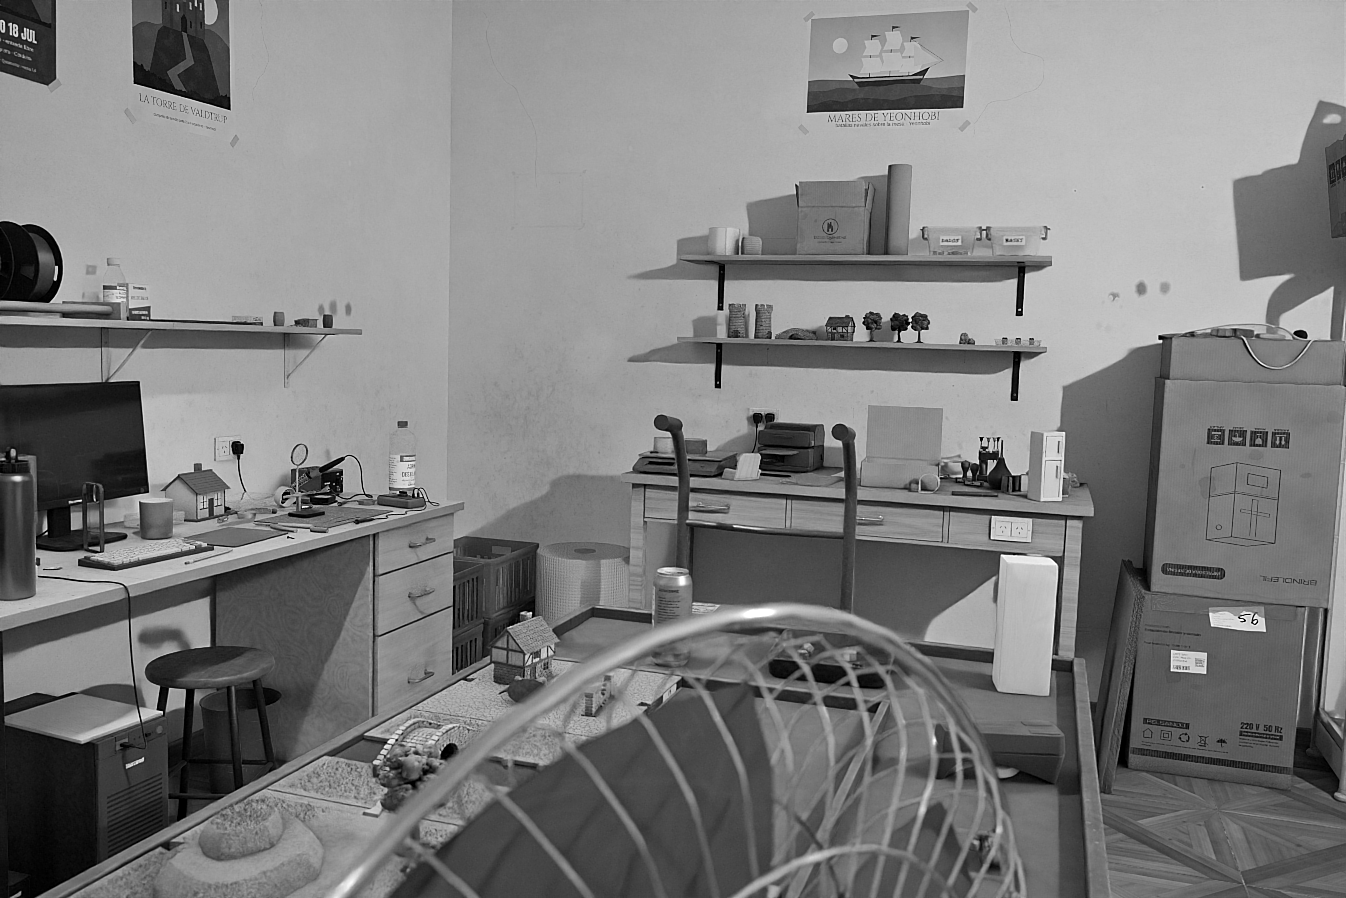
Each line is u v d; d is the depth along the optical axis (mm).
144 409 3120
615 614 2141
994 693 1748
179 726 3319
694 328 4312
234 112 3390
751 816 387
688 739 369
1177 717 3432
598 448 4482
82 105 2866
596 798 354
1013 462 3962
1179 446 3375
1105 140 3786
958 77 3925
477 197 4574
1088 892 1069
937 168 3972
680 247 4306
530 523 4607
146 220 3089
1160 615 3426
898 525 3498
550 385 4530
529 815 341
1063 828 1256
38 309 2560
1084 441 3880
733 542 4326
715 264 4266
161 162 3128
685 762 370
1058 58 3814
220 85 3327
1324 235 3595
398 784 1082
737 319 4082
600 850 358
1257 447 3300
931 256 3788
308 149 3733
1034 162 3865
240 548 2725
